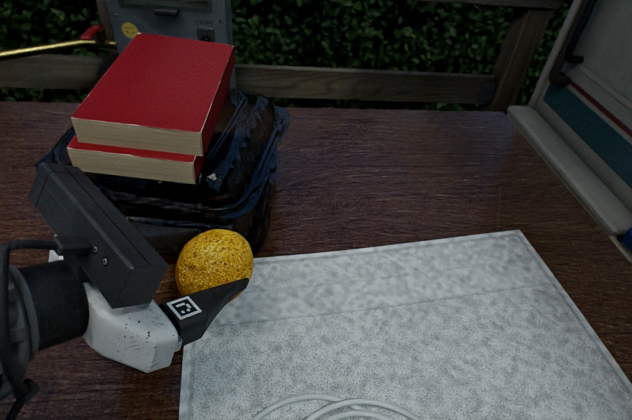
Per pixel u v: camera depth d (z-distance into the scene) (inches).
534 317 18.32
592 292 19.88
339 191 23.93
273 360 15.83
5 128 25.70
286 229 21.30
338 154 26.68
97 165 15.15
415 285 19.09
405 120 30.67
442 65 121.52
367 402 14.59
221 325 16.74
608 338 18.02
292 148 26.75
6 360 8.38
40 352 15.46
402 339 16.96
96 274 9.80
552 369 16.52
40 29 105.01
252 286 18.29
